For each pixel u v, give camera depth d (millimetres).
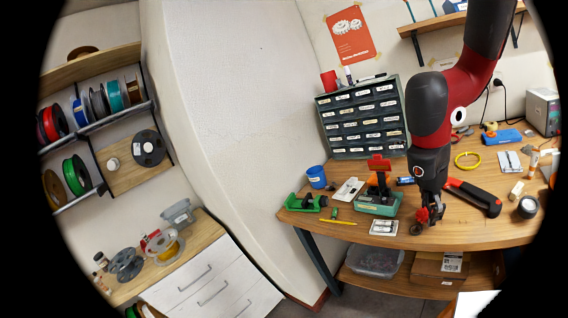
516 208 161
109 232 441
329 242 851
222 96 524
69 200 300
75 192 283
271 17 739
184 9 424
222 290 541
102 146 529
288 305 755
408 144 623
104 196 483
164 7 369
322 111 845
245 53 609
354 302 666
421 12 571
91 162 462
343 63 906
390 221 361
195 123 446
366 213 445
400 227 343
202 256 540
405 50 692
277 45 747
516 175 225
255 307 625
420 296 433
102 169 499
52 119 224
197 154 503
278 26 769
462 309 88
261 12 693
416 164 255
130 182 614
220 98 518
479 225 209
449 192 355
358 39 805
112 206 505
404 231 325
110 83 482
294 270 623
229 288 571
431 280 446
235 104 558
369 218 421
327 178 720
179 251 509
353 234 388
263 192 590
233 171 517
